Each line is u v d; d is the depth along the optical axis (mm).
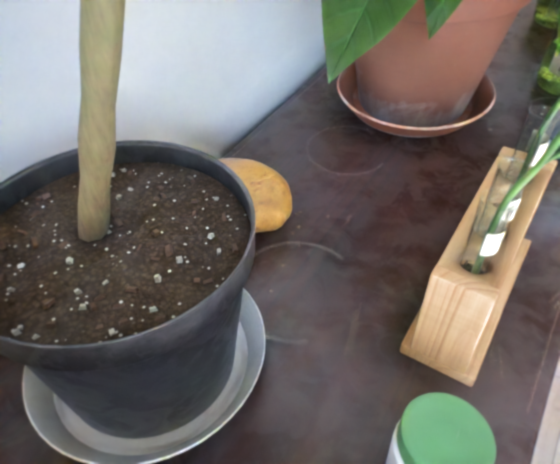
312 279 511
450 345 414
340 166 636
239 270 317
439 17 490
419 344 433
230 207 377
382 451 396
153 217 367
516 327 473
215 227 365
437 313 399
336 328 471
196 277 332
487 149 656
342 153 654
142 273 332
